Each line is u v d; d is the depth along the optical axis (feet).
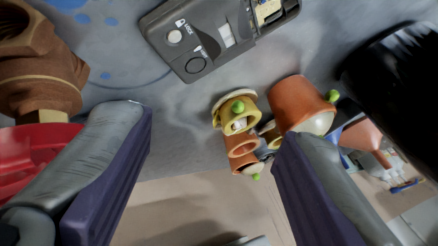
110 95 0.761
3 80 0.413
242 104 0.910
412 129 0.975
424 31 1.024
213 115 1.040
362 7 0.877
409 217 3.216
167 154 1.282
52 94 0.434
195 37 0.625
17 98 0.418
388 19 1.007
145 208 1.434
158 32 0.572
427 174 0.998
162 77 0.776
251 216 1.831
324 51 1.019
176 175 1.614
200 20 0.586
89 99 0.743
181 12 0.555
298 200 0.183
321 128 0.974
